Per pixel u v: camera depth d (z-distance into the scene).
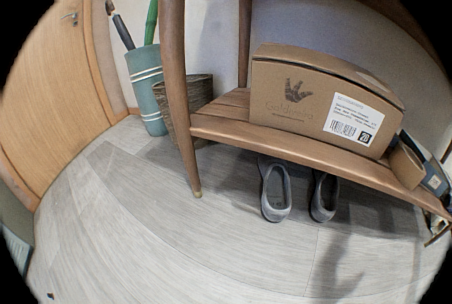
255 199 0.365
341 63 0.125
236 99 0.321
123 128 0.748
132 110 0.878
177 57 0.133
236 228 0.307
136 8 0.272
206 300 0.179
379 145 0.132
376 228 0.226
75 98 0.437
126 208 0.337
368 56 0.171
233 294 0.191
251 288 0.199
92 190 0.375
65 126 0.427
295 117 0.184
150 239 0.277
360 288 0.119
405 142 0.139
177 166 0.467
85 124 0.584
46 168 0.316
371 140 0.137
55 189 0.343
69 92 0.372
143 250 0.252
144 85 0.427
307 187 0.382
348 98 0.125
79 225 0.254
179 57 0.135
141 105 0.489
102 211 0.316
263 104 0.193
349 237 0.240
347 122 0.146
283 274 0.214
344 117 0.145
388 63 0.130
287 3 0.185
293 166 0.449
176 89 0.163
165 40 0.111
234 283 0.210
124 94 0.804
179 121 0.201
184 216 0.332
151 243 0.269
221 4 0.251
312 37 0.241
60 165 0.435
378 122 0.114
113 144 0.611
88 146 0.637
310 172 0.425
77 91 0.430
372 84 0.097
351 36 0.163
